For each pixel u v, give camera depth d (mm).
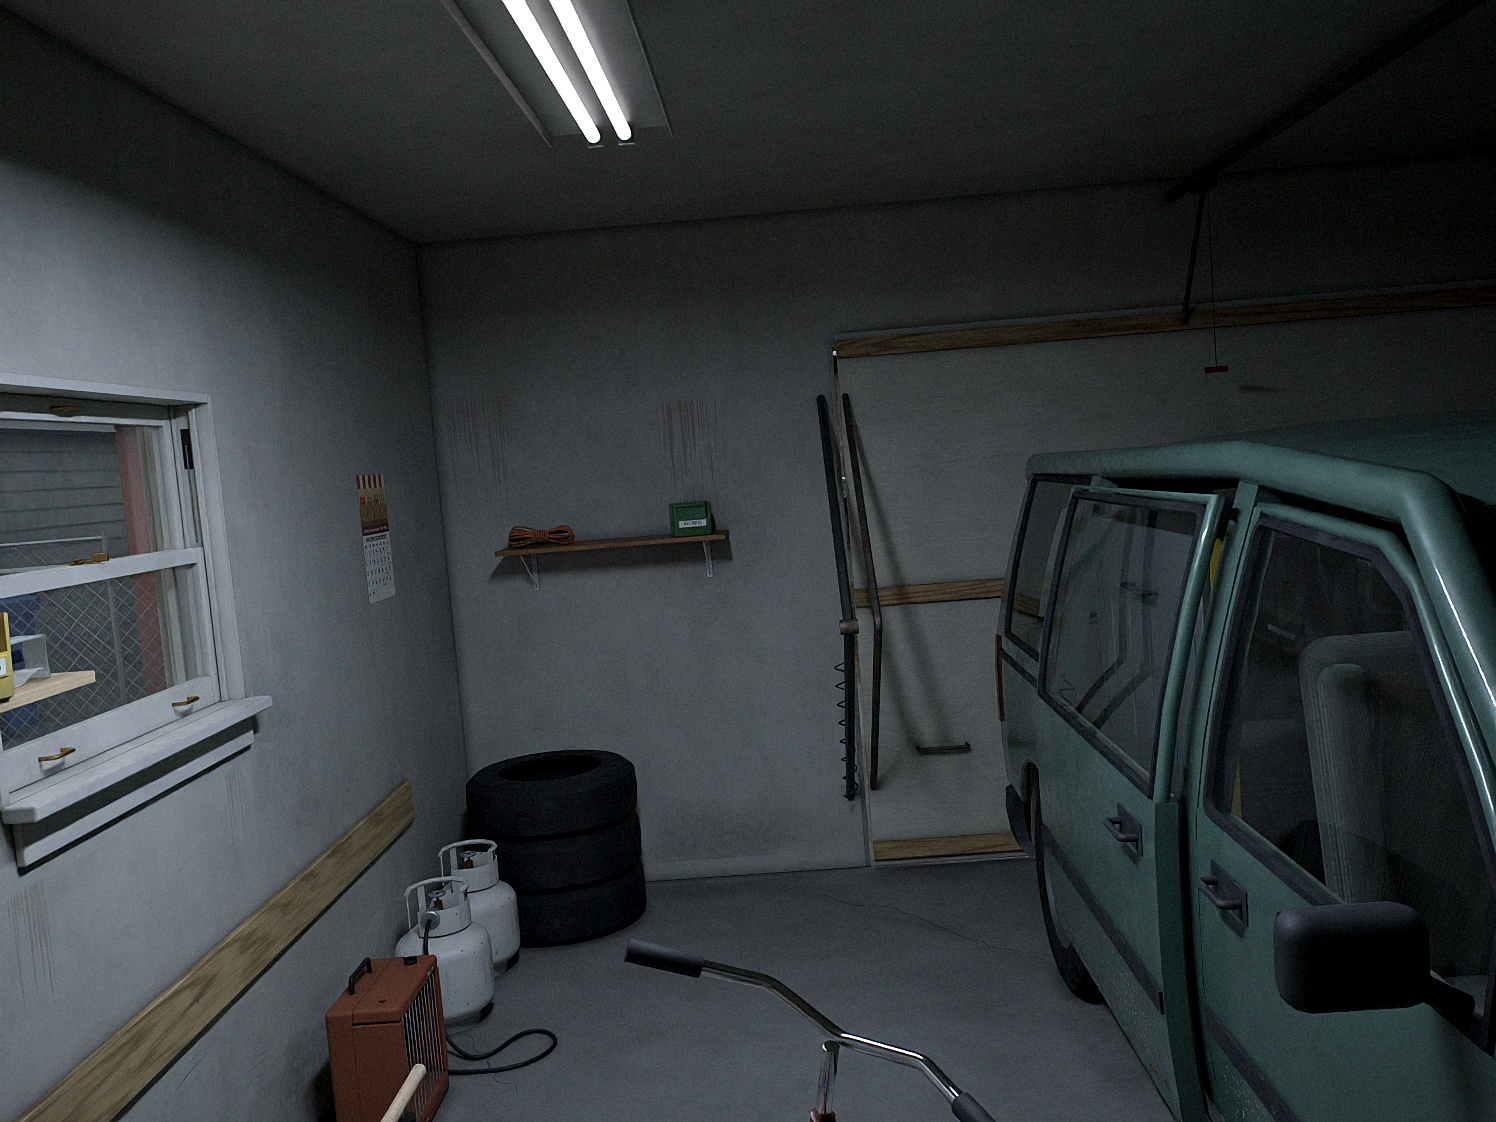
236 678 3164
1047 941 4301
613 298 5057
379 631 4258
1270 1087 2042
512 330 5080
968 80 3378
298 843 3448
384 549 4372
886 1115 3265
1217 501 2330
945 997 3931
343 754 3837
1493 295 4884
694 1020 3911
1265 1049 2054
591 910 4611
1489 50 3493
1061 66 3318
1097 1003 3806
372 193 4125
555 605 5169
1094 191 4967
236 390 3276
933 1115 3247
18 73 2411
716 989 4127
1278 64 3464
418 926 3996
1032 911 4583
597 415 5099
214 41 2646
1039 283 5003
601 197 4464
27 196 2409
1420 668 2202
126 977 2543
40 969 2265
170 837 2761
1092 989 3801
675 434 5096
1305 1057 1883
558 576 5159
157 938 2674
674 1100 3429
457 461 5131
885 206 4996
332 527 3892
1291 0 2937
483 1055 3763
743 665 5168
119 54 2677
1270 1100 2036
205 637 3111
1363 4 3008
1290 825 3674
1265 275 4975
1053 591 3423
